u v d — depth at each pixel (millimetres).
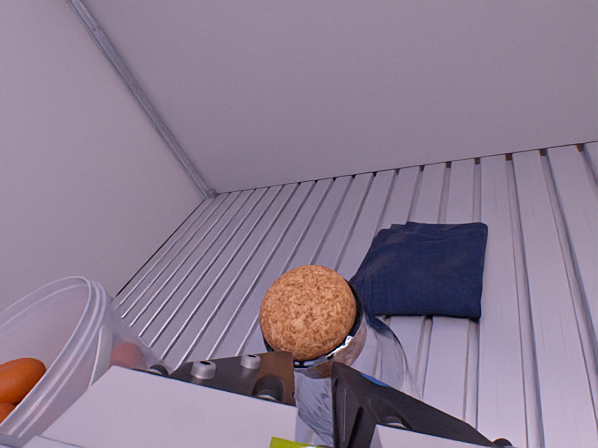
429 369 281
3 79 492
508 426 227
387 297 338
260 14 472
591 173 386
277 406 66
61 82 562
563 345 251
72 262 564
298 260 475
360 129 535
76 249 570
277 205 635
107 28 601
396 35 421
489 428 231
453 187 457
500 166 449
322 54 477
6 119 494
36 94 529
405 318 329
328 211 543
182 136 724
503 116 434
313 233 512
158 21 548
